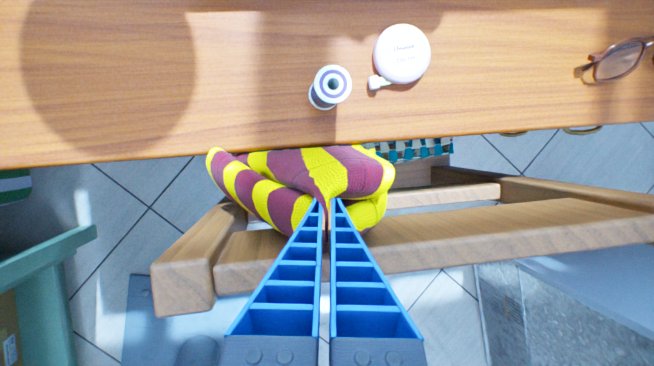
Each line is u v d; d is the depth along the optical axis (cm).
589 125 34.2
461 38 31.6
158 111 28.7
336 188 16.0
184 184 102.5
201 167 102.8
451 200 42.9
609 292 70.2
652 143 122.3
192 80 28.8
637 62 33.1
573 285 75.1
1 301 84.4
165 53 28.4
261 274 21.3
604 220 24.6
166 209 102.4
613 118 34.3
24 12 26.8
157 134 28.8
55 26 27.2
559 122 33.6
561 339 79.9
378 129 31.2
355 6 30.1
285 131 30.2
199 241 24.1
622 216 25.3
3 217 96.8
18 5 26.7
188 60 28.7
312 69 30.1
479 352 119.8
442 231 24.7
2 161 27.4
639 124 121.0
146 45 28.2
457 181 54.7
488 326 112.9
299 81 30.0
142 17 28.0
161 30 28.2
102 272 101.4
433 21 31.1
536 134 116.2
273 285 11.8
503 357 117.1
